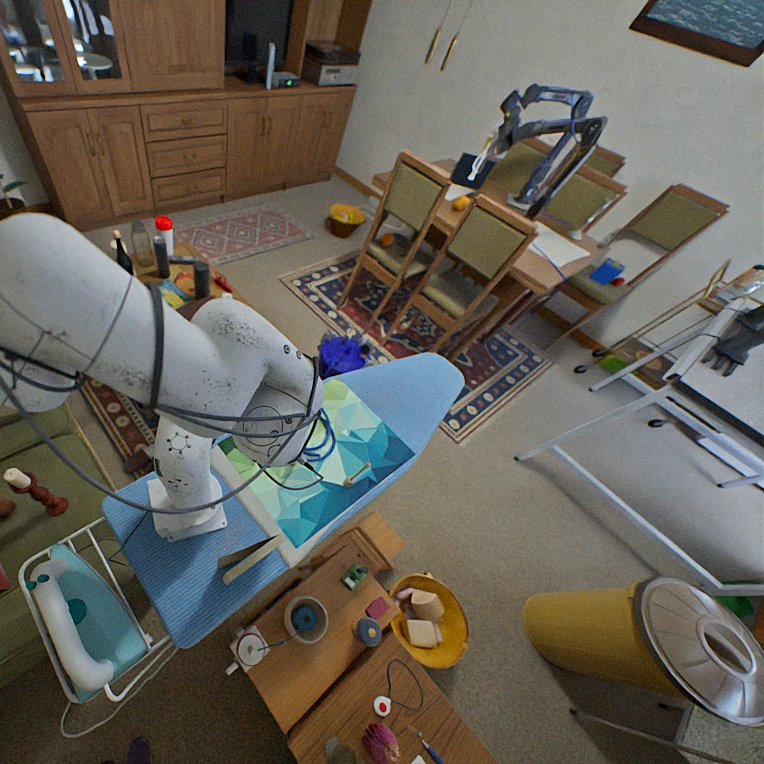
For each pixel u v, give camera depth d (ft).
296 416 0.923
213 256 8.193
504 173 6.744
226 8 6.781
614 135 6.526
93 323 0.552
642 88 6.023
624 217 6.943
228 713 3.836
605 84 6.316
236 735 3.749
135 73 6.433
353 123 10.339
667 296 7.013
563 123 4.287
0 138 6.760
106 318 0.559
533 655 4.602
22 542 3.151
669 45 5.617
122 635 1.504
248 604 4.435
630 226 6.791
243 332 0.731
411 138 9.297
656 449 6.962
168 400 0.719
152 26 6.080
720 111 5.549
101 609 1.527
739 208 5.851
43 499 2.969
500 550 5.326
